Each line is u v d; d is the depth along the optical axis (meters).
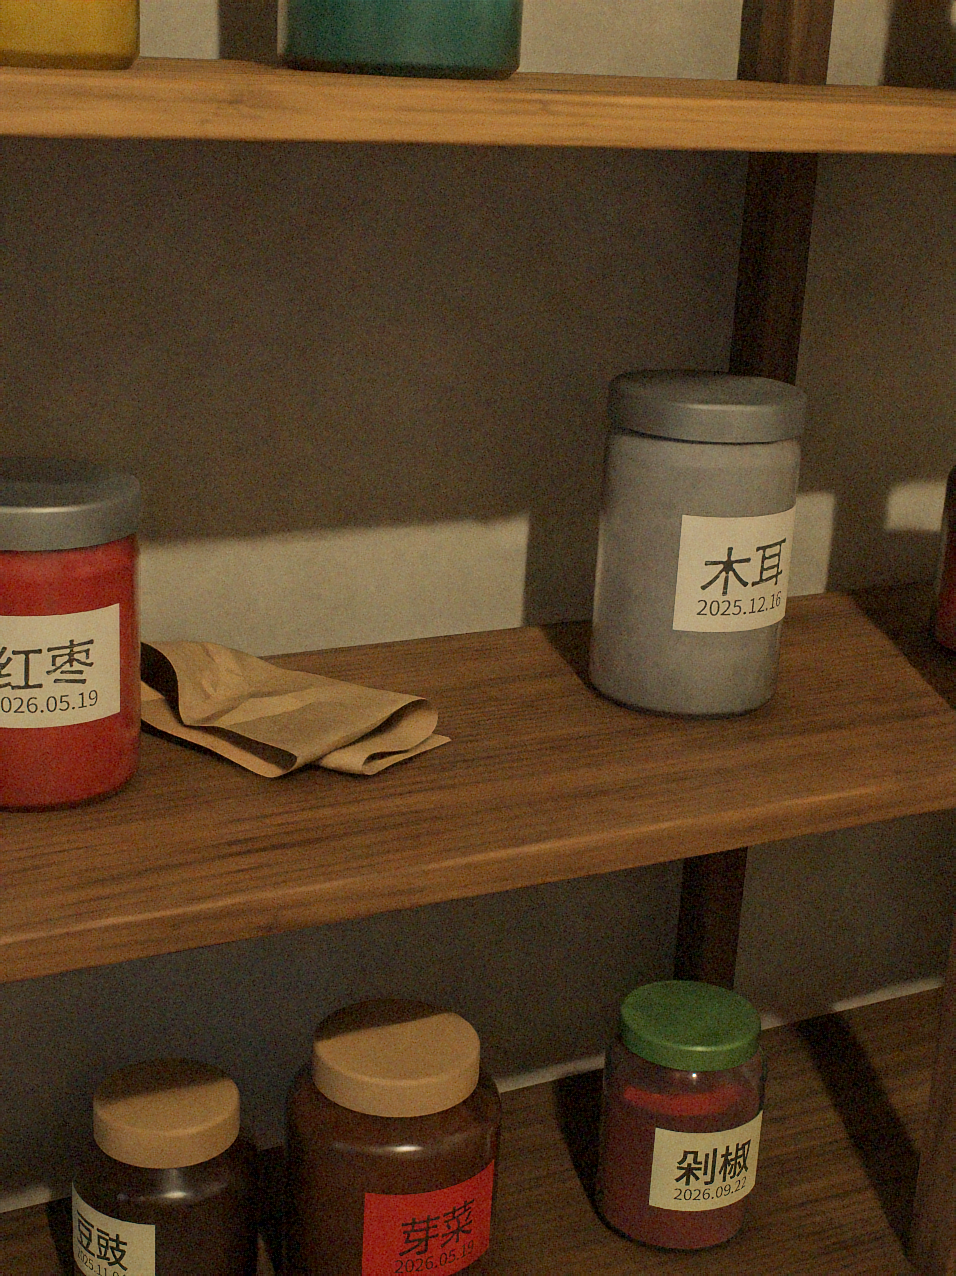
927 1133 1.158
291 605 1.200
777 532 1.067
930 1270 1.169
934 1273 1.166
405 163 1.149
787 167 1.189
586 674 1.155
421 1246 1.066
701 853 0.962
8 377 1.074
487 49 0.914
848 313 1.340
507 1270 1.156
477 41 0.909
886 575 1.428
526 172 1.189
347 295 1.157
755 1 1.231
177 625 1.167
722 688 1.079
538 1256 1.171
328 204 1.134
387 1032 1.098
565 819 0.943
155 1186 1.047
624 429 1.065
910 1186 1.263
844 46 1.273
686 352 1.285
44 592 0.881
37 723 0.899
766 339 1.220
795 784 1.003
